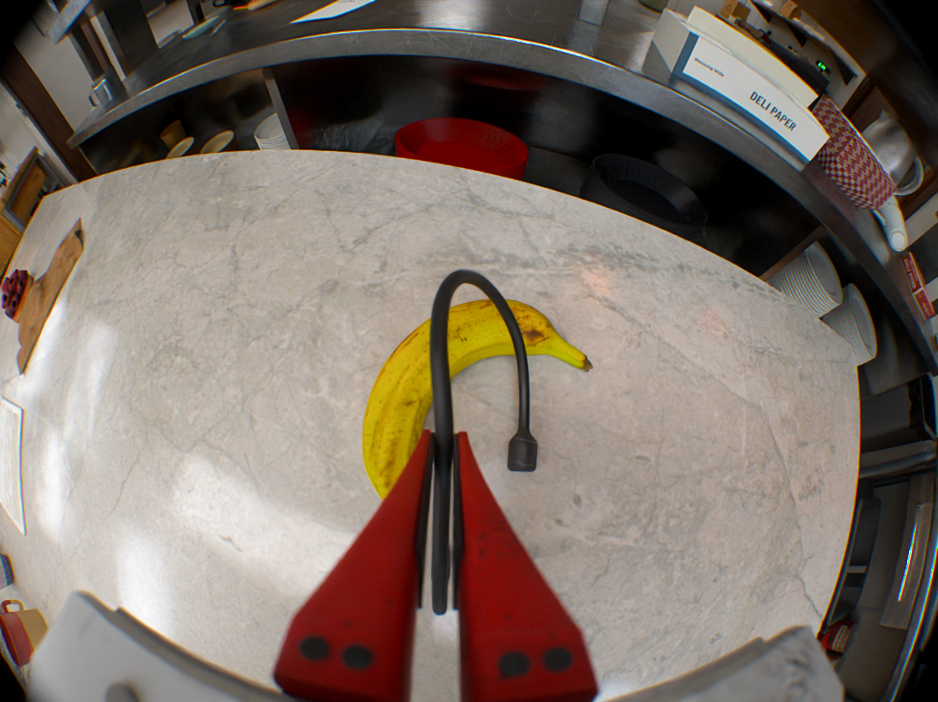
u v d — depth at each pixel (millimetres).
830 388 230
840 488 197
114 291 225
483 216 254
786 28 826
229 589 165
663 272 249
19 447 146
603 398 217
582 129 608
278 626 161
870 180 164
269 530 182
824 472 203
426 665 161
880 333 473
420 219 250
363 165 267
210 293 227
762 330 242
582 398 216
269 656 152
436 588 114
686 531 192
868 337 481
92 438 182
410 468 94
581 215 260
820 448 210
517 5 264
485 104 612
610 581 182
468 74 544
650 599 177
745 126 214
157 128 589
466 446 112
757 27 1259
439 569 113
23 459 147
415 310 228
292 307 226
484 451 204
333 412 207
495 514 74
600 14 241
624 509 196
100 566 144
